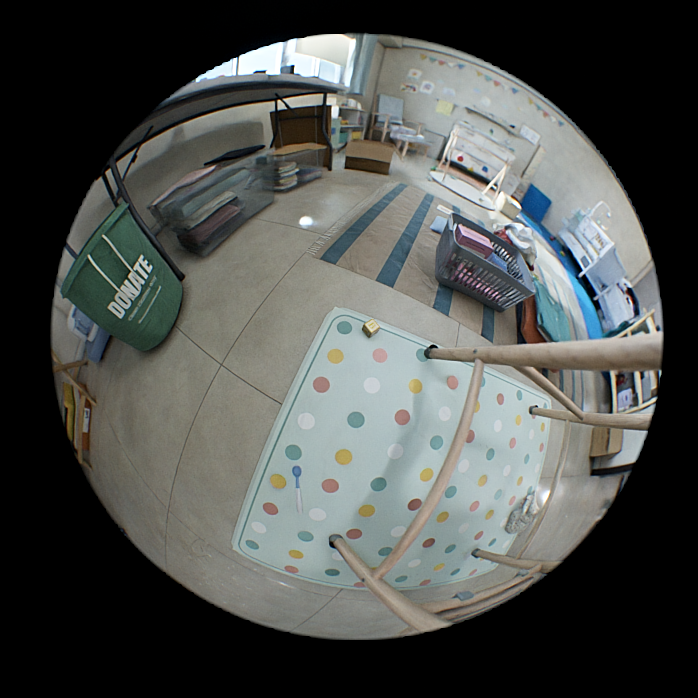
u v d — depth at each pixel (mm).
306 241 646
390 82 927
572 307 881
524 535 221
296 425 396
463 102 871
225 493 284
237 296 516
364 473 367
